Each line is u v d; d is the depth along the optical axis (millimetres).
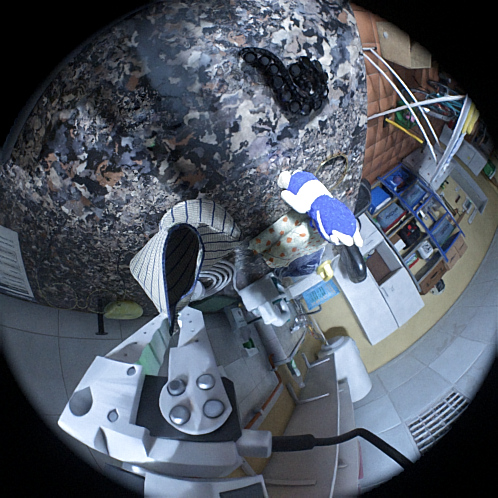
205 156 108
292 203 135
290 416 475
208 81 59
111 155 69
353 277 1056
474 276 755
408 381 757
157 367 62
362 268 865
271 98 82
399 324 1254
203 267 219
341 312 2073
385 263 1883
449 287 1124
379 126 984
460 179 1180
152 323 79
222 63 50
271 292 376
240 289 444
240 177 140
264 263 350
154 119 66
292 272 485
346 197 253
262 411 362
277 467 169
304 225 200
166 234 78
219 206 158
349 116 107
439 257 1139
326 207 115
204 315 532
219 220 174
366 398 1027
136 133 67
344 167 179
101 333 156
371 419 652
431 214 1539
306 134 120
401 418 396
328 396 508
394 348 1439
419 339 1225
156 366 62
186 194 130
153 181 104
